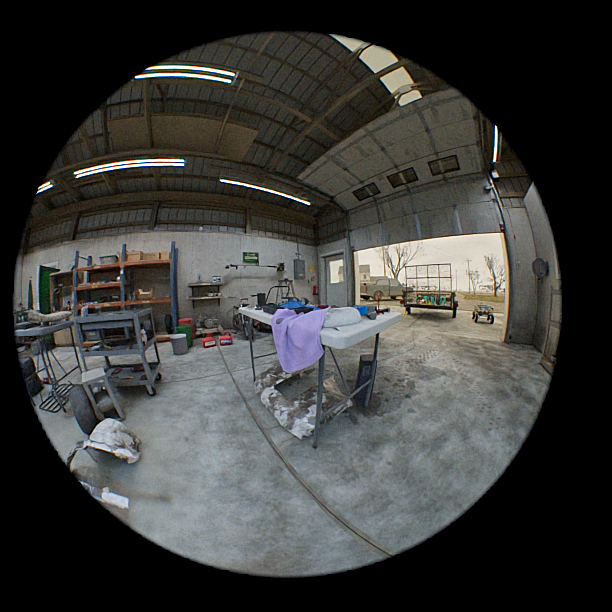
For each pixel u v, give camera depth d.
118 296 1.838
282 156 2.127
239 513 0.220
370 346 2.104
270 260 4.134
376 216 2.989
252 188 3.536
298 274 4.526
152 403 0.803
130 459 0.249
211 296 3.109
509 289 0.799
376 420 0.740
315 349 0.498
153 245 2.480
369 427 0.697
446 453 0.278
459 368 0.940
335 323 0.552
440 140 0.728
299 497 0.320
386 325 0.609
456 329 2.107
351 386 1.198
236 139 1.633
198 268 3.132
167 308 2.787
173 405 0.861
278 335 0.717
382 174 2.119
